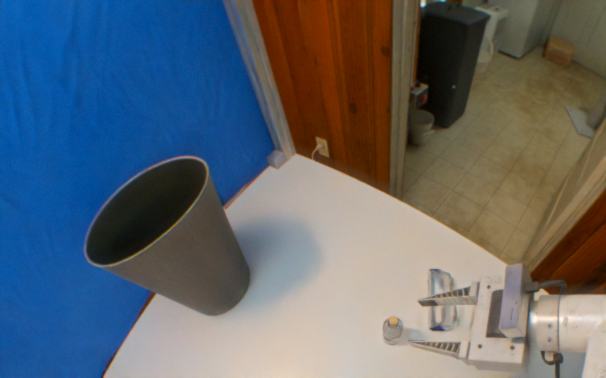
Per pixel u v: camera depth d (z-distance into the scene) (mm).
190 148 497
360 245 661
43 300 367
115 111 304
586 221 839
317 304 631
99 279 485
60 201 311
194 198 472
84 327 491
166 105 379
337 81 890
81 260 421
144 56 271
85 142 290
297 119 1201
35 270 329
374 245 660
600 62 2003
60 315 419
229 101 482
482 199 1639
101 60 219
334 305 630
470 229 1590
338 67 822
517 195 1652
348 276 644
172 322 629
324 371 601
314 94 999
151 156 430
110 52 221
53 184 281
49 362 435
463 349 411
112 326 568
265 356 609
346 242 663
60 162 271
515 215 1616
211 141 528
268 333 619
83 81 219
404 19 587
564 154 1760
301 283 642
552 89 1989
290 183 708
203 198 365
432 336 614
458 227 1592
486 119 1825
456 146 1745
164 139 429
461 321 620
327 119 1114
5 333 311
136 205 418
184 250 395
